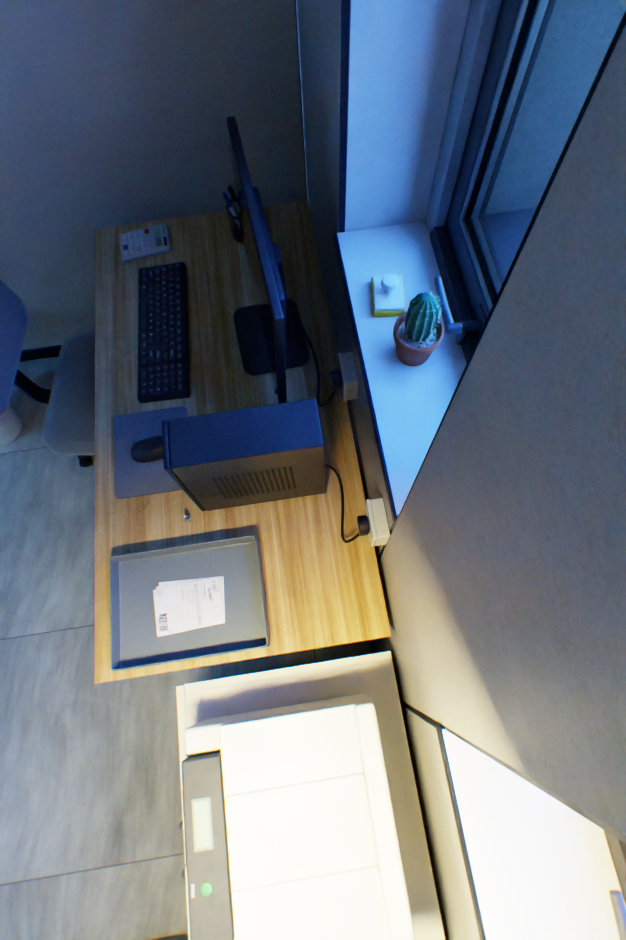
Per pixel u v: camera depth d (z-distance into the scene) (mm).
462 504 498
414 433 929
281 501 1235
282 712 994
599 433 253
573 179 242
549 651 350
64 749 1722
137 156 1482
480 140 836
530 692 396
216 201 1661
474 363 408
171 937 1506
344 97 832
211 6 1178
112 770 1697
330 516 1219
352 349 1153
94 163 1482
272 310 914
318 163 1262
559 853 705
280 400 1183
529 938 673
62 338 2172
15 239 1681
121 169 1511
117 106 1348
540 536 337
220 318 1423
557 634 333
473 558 489
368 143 914
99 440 1301
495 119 800
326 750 928
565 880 694
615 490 247
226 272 1479
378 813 866
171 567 1181
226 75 1317
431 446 591
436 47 783
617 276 222
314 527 1211
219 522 1220
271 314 920
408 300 1031
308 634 1127
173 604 1148
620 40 199
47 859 1615
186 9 1176
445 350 988
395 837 855
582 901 686
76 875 1599
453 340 996
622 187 210
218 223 1544
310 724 943
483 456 420
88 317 2076
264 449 957
